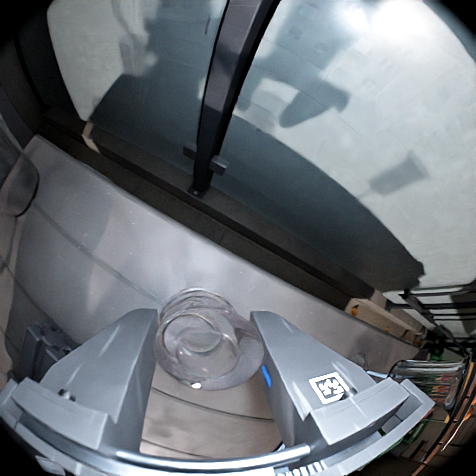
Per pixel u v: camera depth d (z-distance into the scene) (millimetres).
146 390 57
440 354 852
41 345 70
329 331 173
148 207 151
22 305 90
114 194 143
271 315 101
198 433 115
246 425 129
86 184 136
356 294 769
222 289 154
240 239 758
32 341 63
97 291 124
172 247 150
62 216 124
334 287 824
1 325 67
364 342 184
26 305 92
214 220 745
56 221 121
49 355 67
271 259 777
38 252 109
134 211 146
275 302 164
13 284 89
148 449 92
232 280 158
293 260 749
